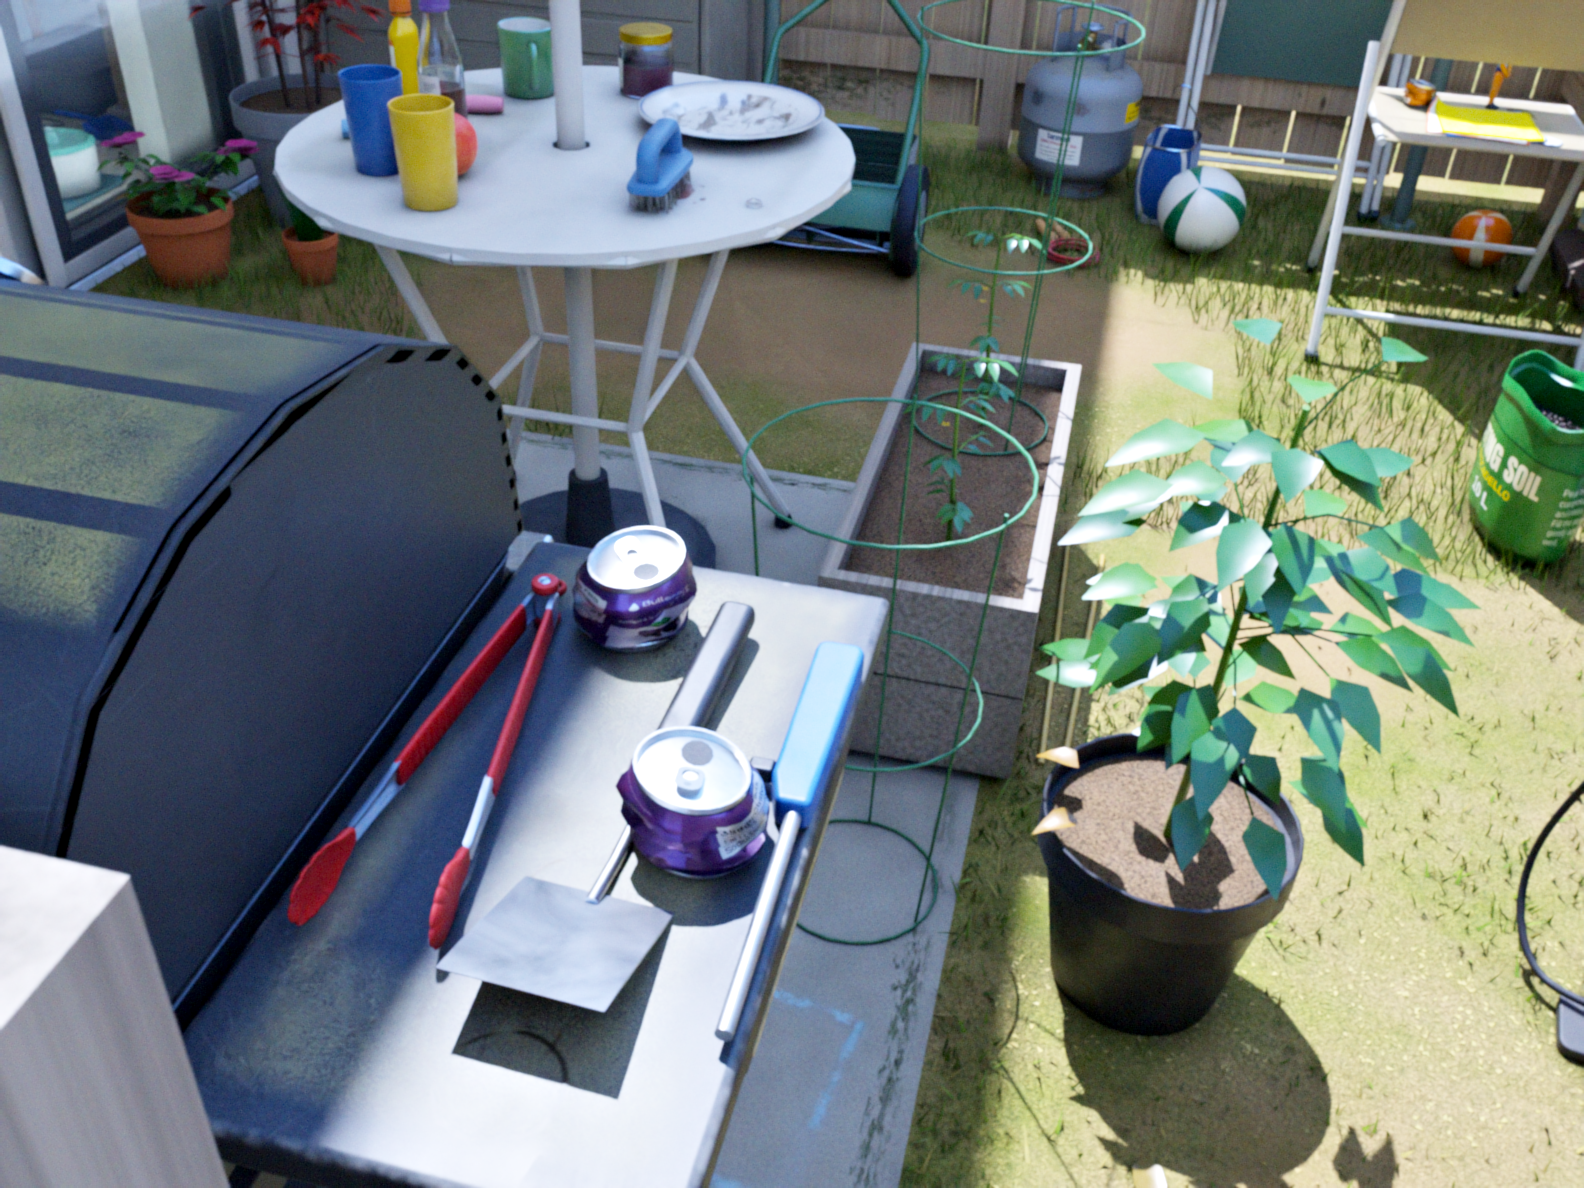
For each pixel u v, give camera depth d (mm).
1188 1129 1541
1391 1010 1680
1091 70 3703
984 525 2024
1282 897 1505
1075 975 1631
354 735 727
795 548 2437
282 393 629
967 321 3208
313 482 646
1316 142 3999
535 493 2553
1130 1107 1560
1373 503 1144
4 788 518
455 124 1765
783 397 2884
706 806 667
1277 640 2269
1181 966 1534
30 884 93
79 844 526
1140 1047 1625
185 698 576
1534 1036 1657
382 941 652
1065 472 2678
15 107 2945
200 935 617
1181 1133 1536
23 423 607
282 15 3741
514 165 1855
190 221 3102
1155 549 2473
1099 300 3333
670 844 667
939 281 3392
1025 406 2323
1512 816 1957
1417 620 1225
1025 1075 1589
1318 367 3038
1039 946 1741
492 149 1903
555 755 758
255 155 3403
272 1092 586
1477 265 3537
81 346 665
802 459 2684
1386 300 3288
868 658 838
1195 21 3763
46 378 632
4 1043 85
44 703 519
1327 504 1303
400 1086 590
